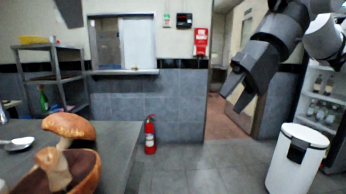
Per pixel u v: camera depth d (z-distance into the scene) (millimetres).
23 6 1198
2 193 129
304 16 179
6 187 136
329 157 1060
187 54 1416
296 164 794
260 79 219
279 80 1521
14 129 314
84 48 1354
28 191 126
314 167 741
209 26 1341
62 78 1101
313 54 287
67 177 147
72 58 1377
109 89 1484
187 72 1462
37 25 1260
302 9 178
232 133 1949
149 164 1361
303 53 1442
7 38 1275
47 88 1450
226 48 4478
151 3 1263
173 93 1524
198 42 1338
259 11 1583
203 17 1315
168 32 1347
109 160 231
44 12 1229
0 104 332
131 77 1456
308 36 247
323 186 1005
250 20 3063
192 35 1362
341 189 957
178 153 1537
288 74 1503
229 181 1143
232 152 1531
